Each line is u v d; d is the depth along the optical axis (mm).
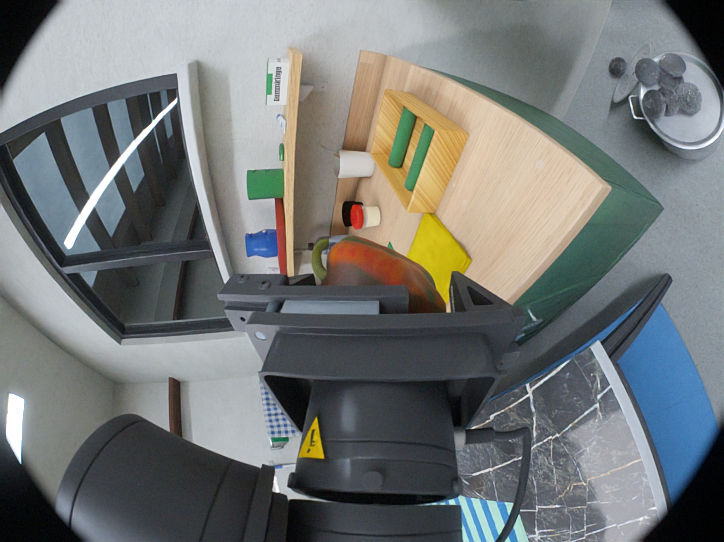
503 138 292
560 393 271
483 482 400
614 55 503
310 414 80
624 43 438
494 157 313
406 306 105
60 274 698
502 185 309
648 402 411
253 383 1972
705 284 356
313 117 648
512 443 345
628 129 570
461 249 397
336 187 847
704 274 361
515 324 85
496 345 91
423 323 89
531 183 264
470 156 357
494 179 321
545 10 466
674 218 465
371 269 144
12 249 445
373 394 74
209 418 1672
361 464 56
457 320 88
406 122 458
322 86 576
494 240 336
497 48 578
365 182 785
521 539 259
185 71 388
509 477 335
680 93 243
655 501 83
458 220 406
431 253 478
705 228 350
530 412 318
